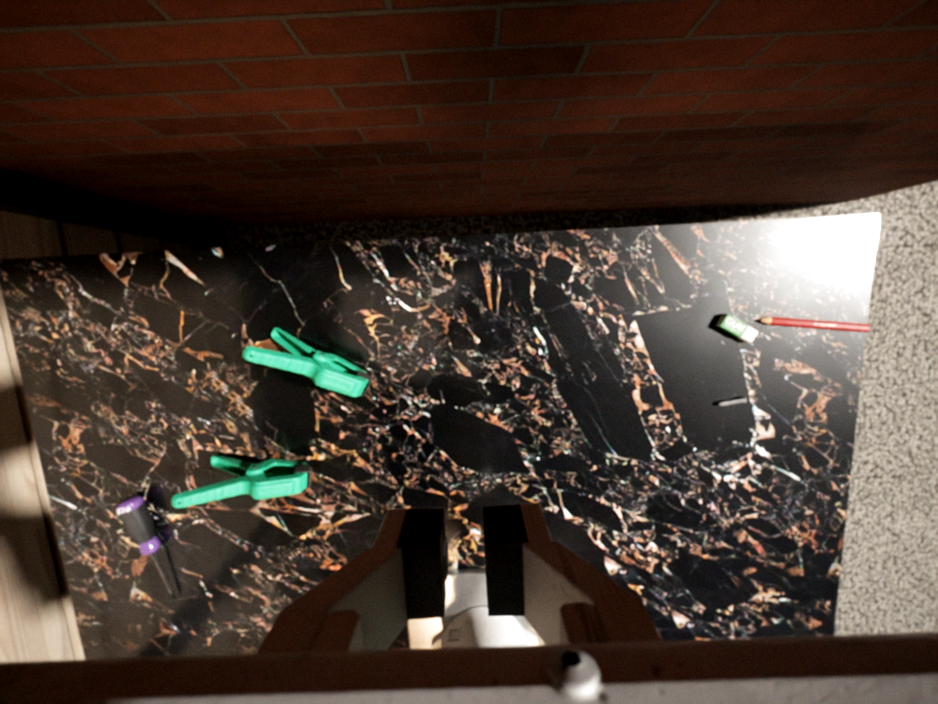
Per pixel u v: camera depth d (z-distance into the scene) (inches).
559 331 23.24
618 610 2.32
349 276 22.88
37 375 23.99
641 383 23.67
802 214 52.83
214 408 24.19
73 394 24.15
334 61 17.38
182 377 23.91
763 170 36.58
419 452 24.49
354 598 2.64
